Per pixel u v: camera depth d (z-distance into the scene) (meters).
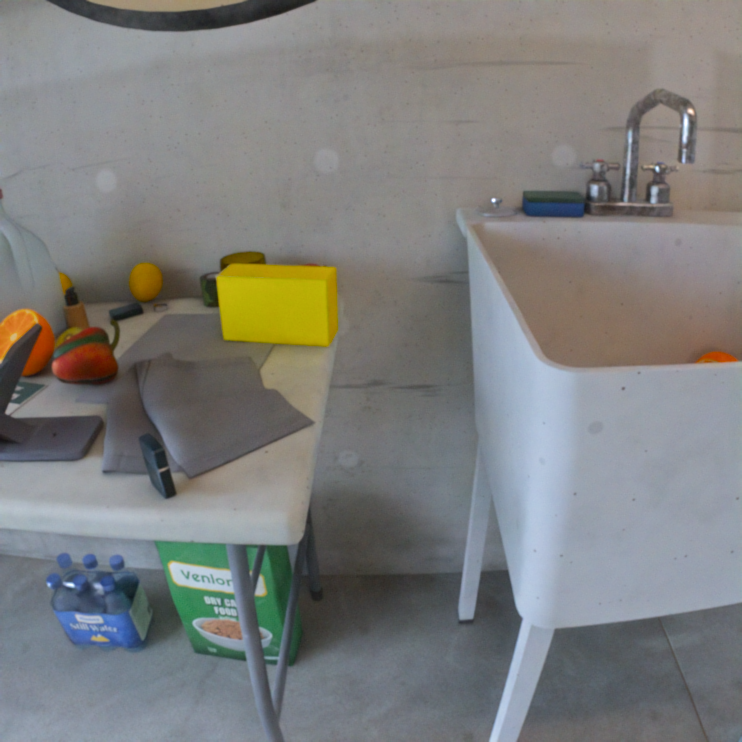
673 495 0.498
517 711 0.701
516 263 0.913
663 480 0.489
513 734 0.731
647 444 0.469
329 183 0.990
